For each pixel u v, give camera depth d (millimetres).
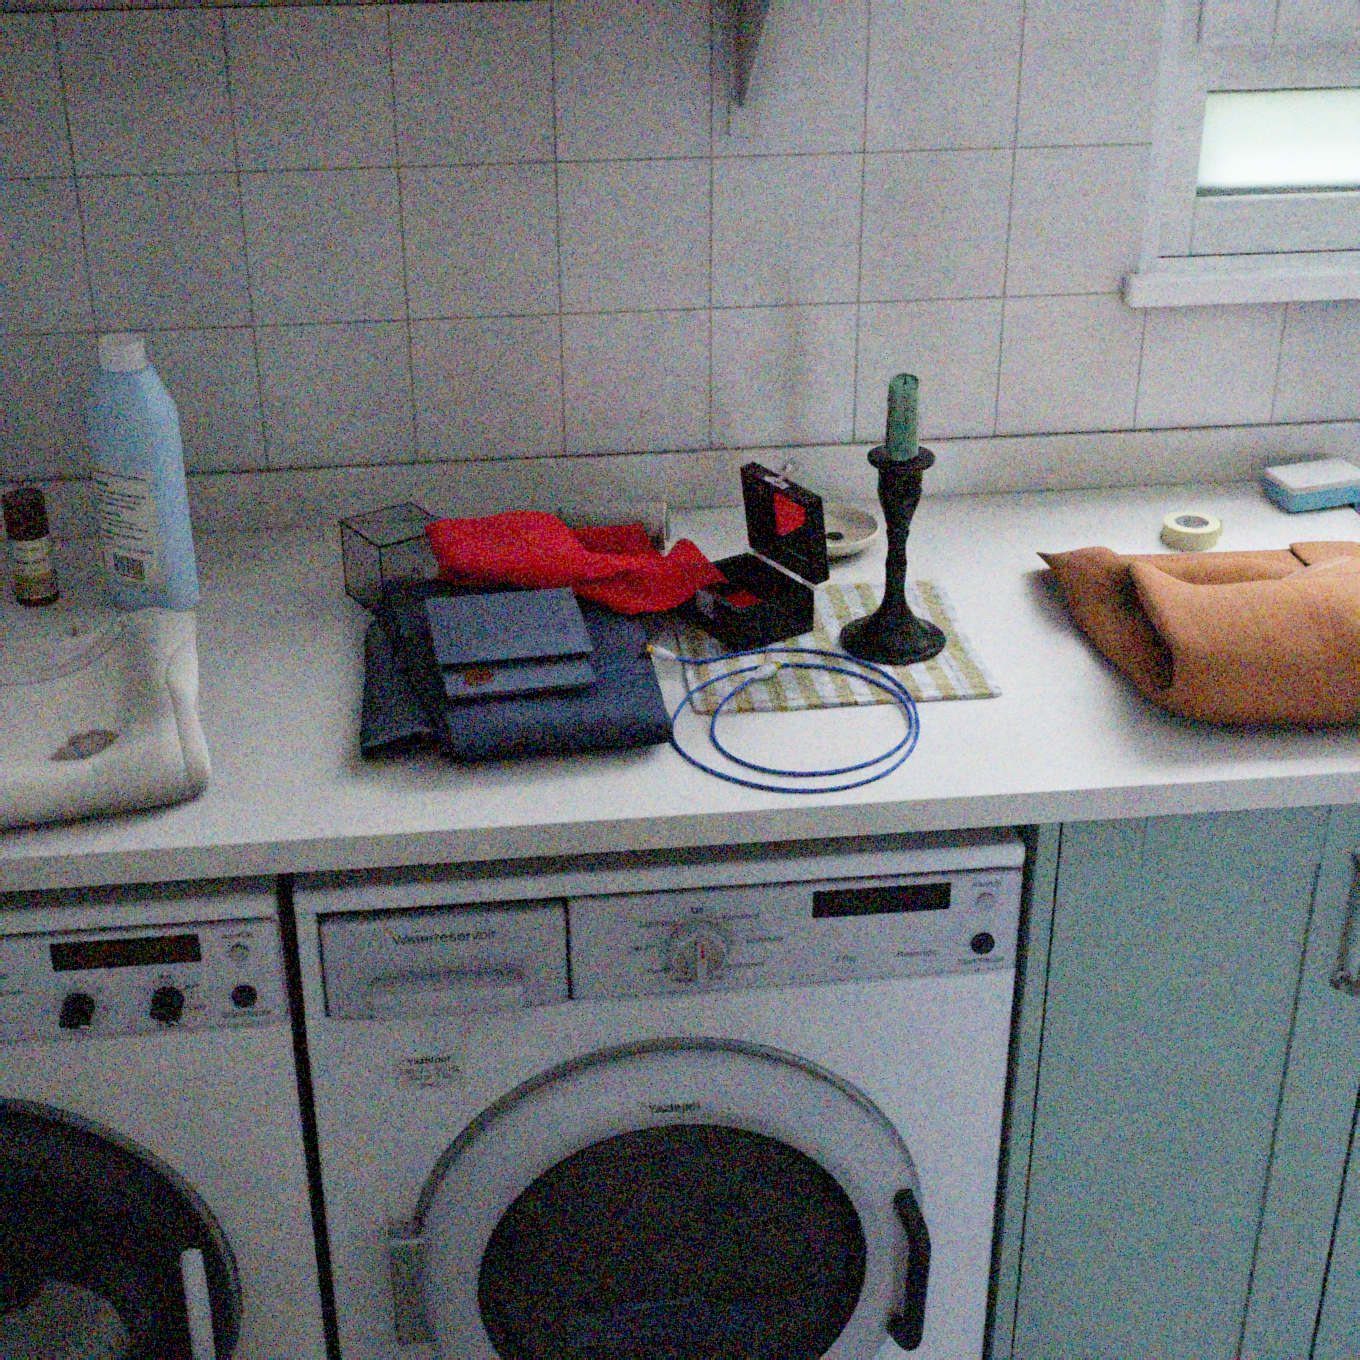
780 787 1634
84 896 1632
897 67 1981
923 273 2077
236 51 1902
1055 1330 1941
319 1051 1707
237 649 1864
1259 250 2164
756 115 1985
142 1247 1718
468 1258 1767
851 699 1764
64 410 2037
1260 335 2151
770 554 1909
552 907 1672
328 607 1942
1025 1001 1760
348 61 1918
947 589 1973
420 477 2104
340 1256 1809
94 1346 1857
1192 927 1755
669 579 1876
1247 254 2236
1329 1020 1809
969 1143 1835
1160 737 1712
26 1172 1670
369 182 1971
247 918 1646
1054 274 2094
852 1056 1775
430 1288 1782
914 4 1956
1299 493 2125
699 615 1880
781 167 2011
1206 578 1918
